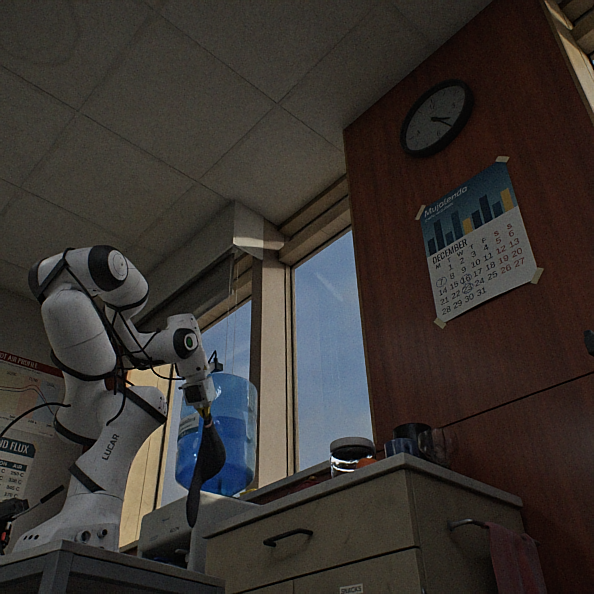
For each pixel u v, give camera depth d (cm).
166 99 262.2
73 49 244.1
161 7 230.5
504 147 196.8
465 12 234.6
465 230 194.3
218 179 299.2
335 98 262.9
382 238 224.7
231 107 265.7
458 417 169.4
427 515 119.5
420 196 218.0
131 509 315.6
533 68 201.4
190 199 310.0
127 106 265.0
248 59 247.6
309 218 317.0
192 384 174.9
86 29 237.6
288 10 232.0
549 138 184.7
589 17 219.3
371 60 249.0
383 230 226.1
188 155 286.8
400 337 197.8
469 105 214.4
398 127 244.7
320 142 281.8
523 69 204.6
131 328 164.3
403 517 117.2
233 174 296.7
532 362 159.2
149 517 192.0
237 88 258.2
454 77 230.3
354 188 251.2
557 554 137.4
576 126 179.1
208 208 315.4
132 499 318.3
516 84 204.3
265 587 137.8
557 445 146.2
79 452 353.4
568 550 136.0
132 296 148.2
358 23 236.3
